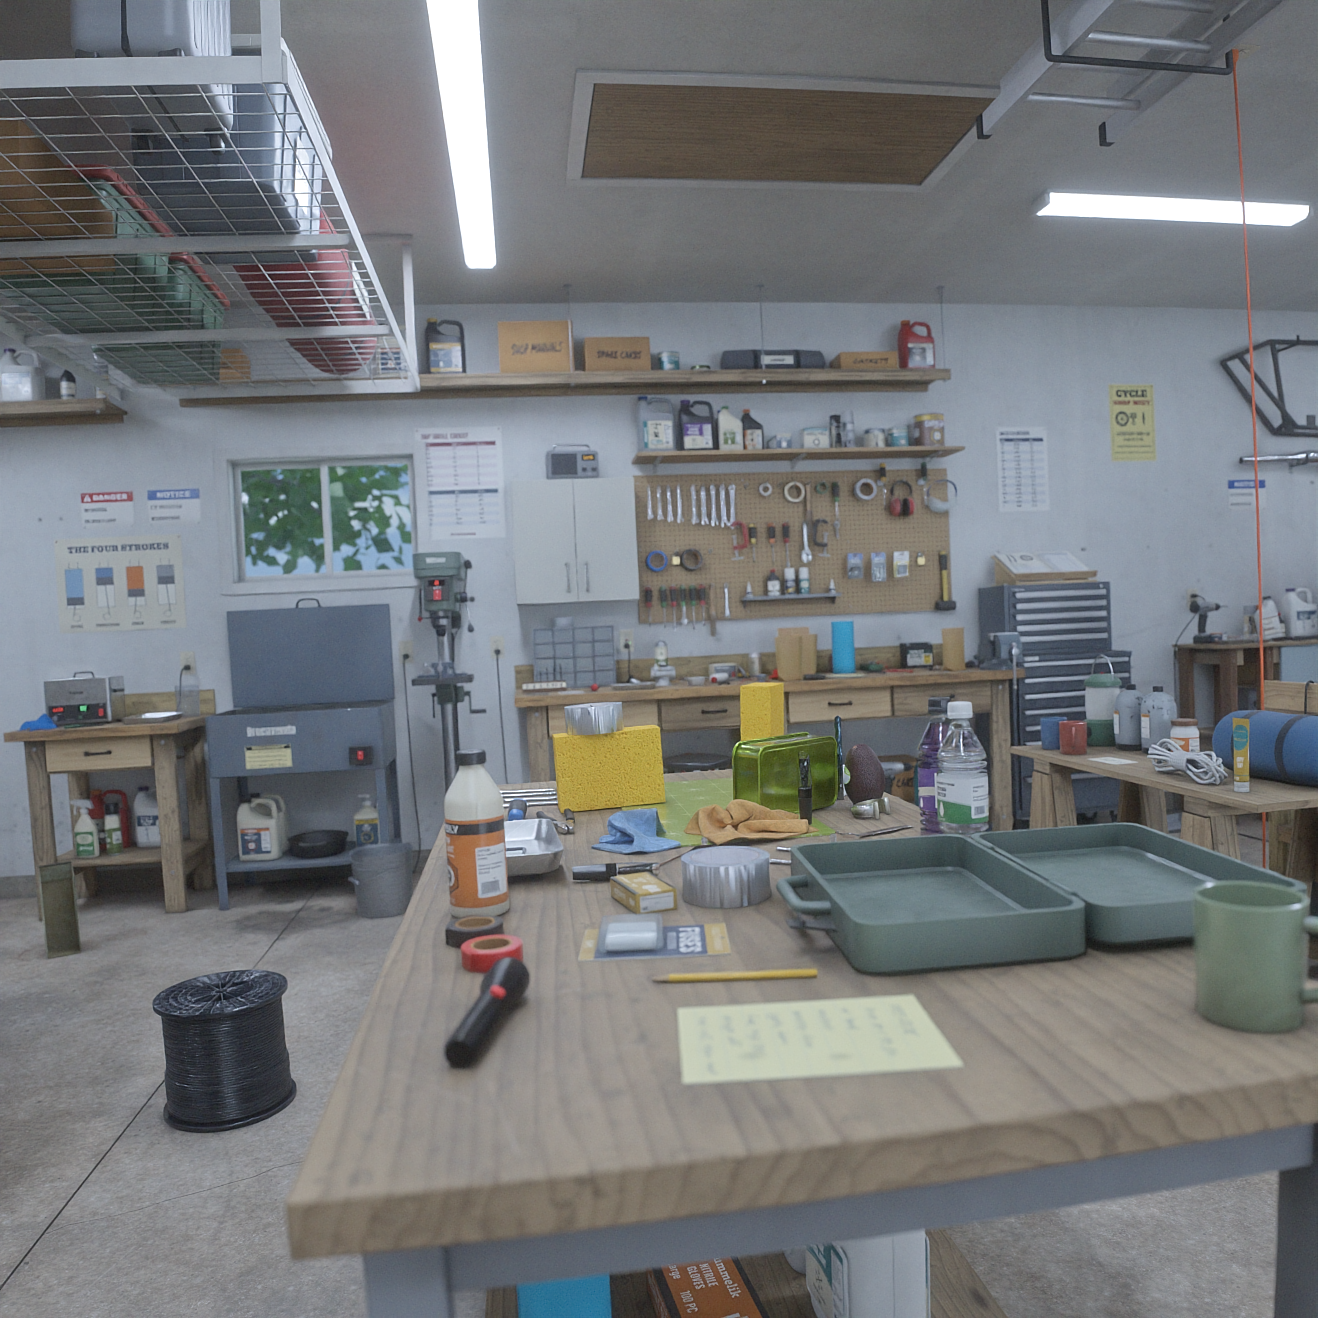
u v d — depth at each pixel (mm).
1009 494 5461
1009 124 3366
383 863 4246
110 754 4391
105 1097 2605
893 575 5366
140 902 4665
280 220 2456
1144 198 3958
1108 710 3143
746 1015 823
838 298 5217
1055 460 5494
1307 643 5180
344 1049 2887
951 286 5085
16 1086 2679
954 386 5398
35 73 1705
